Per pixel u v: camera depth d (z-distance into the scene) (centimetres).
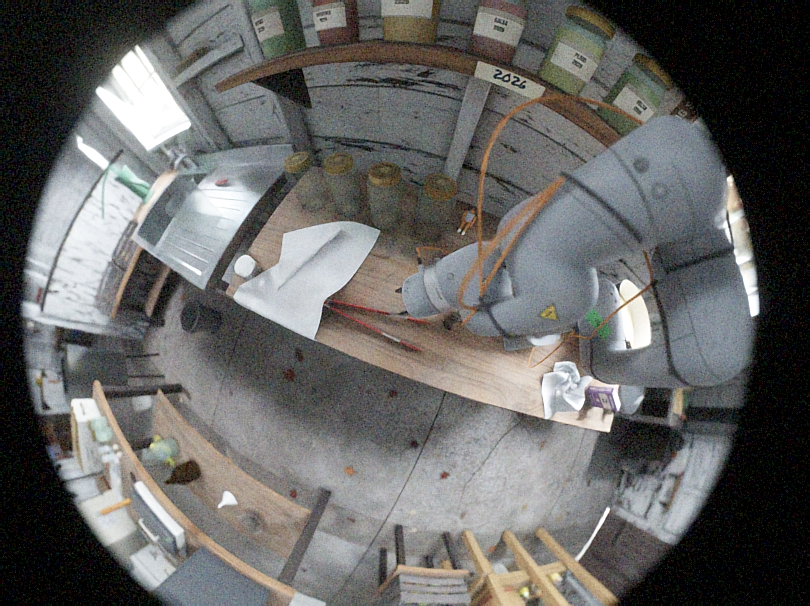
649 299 44.5
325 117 45.0
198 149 60.8
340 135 52.1
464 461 109.0
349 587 70.9
